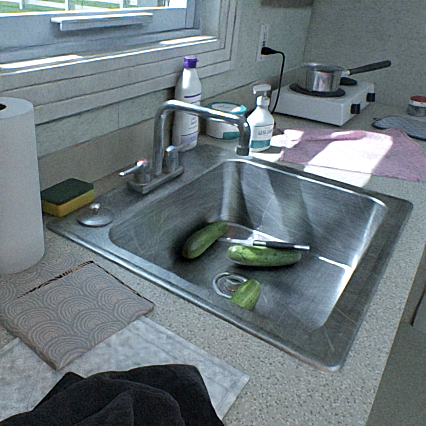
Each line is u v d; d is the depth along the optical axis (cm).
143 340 52.5
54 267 64.7
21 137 56.5
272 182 103.6
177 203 92.4
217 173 104.5
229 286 89.5
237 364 50.4
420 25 152.6
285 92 141.1
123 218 78.6
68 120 83.6
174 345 52.0
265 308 84.5
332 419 44.6
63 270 64.2
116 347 51.3
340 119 132.5
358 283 64.7
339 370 50.3
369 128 135.6
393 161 109.8
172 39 109.9
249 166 106.1
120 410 37.7
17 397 44.8
